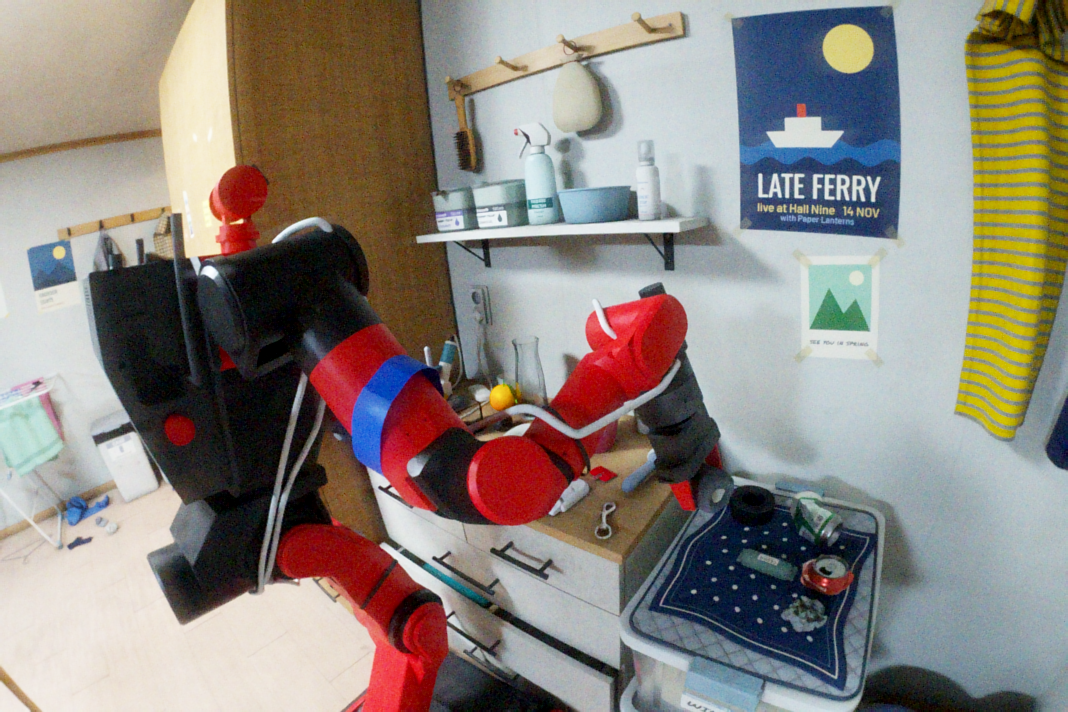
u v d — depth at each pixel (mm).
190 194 1145
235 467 462
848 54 605
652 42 803
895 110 592
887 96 592
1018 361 510
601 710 811
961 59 491
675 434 544
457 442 371
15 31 686
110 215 2096
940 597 739
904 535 775
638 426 1020
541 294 1187
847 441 816
